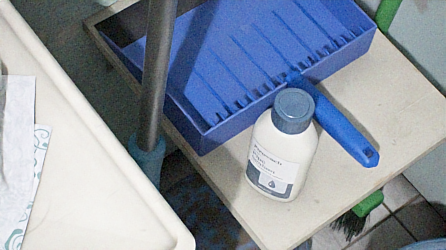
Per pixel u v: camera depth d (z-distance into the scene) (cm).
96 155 63.5
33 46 66.4
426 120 96.8
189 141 92.8
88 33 100.5
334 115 89.5
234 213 91.1
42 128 64.1
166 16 70.8
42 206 61.3
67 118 64.8
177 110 90.9
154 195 61.2
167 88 96.1
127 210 61.6
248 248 138.2
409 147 95.0
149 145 87.7
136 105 124.8
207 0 102.0
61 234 60.5
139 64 97.3
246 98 96.2
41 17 95.0
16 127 63.8
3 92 65.3
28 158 62.7
